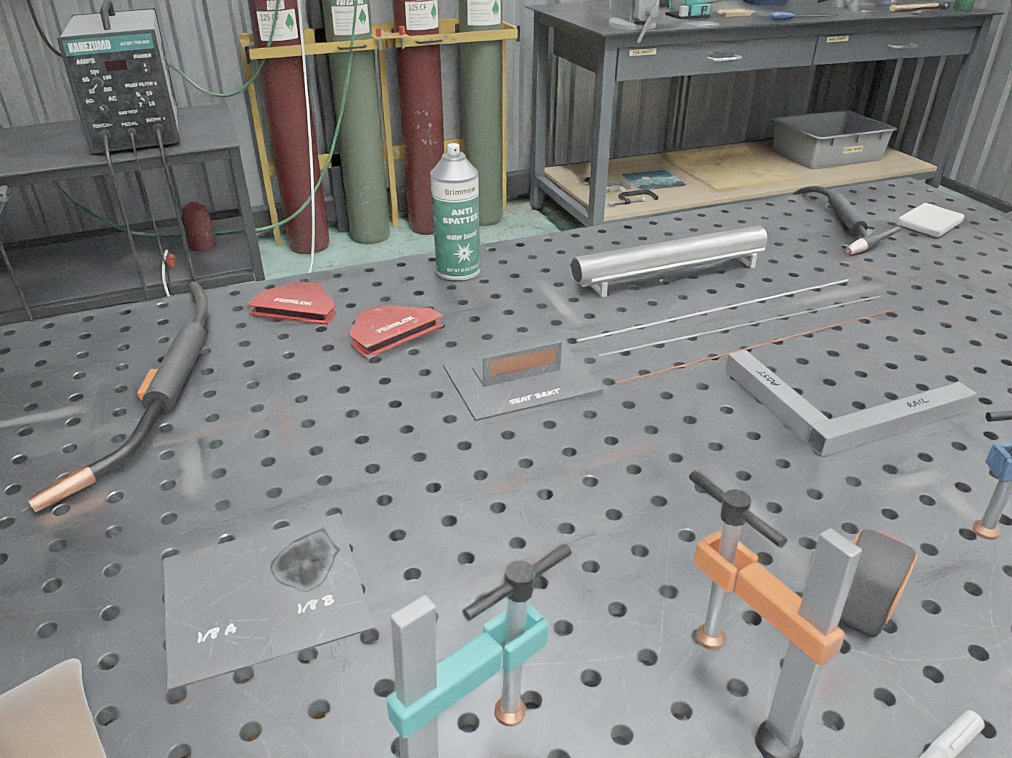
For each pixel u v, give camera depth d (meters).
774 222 1.297
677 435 0.812
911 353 0.949
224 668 0.570
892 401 0.864
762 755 0.517
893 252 1.200
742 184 3.297
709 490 0.499
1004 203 3.443
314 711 0.557
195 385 0.887
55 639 0.593
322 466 0.769
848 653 0.585
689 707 0.550
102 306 2.548
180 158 2.388
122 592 0.633
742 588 0.491
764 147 3.766
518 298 1.065
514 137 3.536
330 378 0.900
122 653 0.583
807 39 2.910
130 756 0.514
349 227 3.265
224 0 2.771
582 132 3.629
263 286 1.095
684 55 2.752
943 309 1.045
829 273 1.135
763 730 0.521
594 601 0.629
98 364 0.924
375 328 0.965
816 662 0.450
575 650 0.589
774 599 0.469
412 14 2.810
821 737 0.528
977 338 0.981
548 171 3.444
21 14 2.554
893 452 0.788
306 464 0.771
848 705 0.548
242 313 1.030
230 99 2.966
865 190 1.432
